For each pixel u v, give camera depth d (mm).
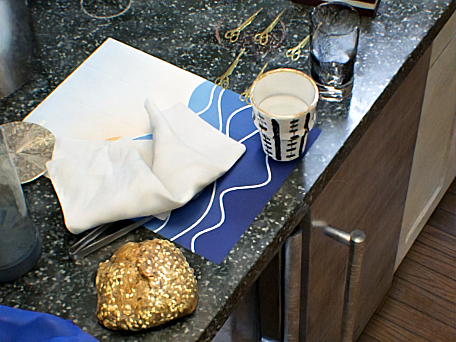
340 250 1474
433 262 2151
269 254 1078
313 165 1134
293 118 1055
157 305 980
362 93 1207
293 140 1097
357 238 1316
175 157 1077
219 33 1280
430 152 1849
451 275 2129
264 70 1235
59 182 1110
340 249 1472
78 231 1058
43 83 1226
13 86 1206
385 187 1561
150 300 980
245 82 1222
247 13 1305
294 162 1137
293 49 1257
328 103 1197
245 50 1259
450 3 1316
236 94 1208
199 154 1097
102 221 1054
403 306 2080
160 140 1088
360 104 1195
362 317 1854
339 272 1530
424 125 1667
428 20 1291
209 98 1204
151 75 1232
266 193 1108
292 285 1262
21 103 1204
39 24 1296
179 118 1182
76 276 1039
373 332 2040
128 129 1173
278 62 1244
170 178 1070
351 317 1476
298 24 1290
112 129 1174
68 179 1110
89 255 1057
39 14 1309
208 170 1080
